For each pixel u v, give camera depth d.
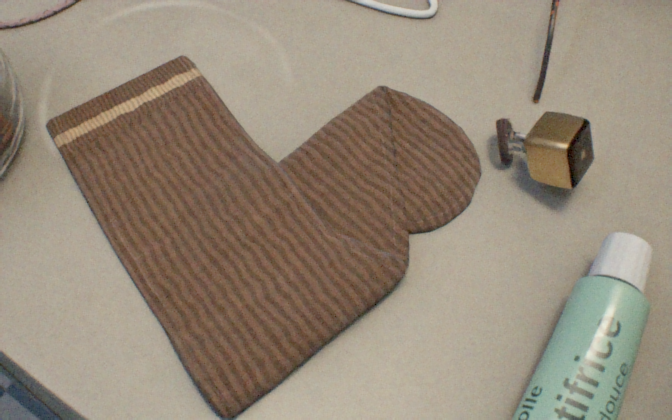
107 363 0.275
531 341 0.280
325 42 0.379
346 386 0.270
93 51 0.375
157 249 0.300
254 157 0.322
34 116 0.349
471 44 0.379
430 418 0.262
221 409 0.256
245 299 0.281
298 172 0.314
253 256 0.293
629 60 0.374
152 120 0.340
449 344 0.280
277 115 0.349
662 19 0.396
